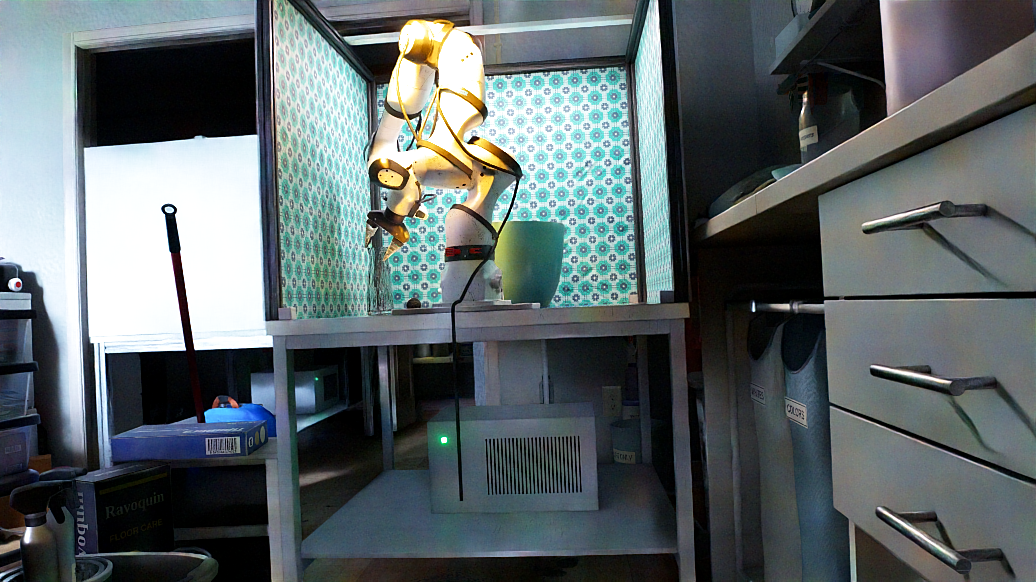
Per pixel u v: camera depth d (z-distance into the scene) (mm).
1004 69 444
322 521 2585
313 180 1885
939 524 591
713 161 2951
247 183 3028
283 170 1687
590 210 2386
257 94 1563
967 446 545
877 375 610
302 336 1554
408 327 1525
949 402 570
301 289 1768
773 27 2657
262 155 1559
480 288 1557
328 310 1956
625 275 2372
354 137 2267
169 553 1494
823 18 1407
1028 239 460
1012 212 475
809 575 1283
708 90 2958
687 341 2943
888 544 693
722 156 2949
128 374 3615
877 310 701
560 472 1822
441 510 1846
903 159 644
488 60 3024
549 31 3009
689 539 1478
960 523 557
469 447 1843
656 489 1988
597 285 2379
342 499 2884
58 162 3149
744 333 1742
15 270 3036
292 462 1558
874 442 720
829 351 838
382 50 4507
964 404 547
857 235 742
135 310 3049
